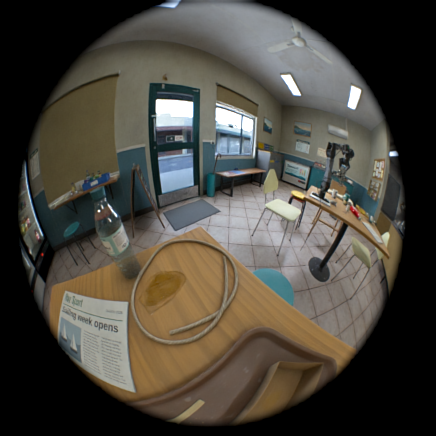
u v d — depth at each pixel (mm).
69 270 622
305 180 3238
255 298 211
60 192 681
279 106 3201
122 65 542
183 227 1637
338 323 311
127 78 755
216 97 1807
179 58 988
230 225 1703
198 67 1266
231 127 2378
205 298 217
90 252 1004
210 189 2429
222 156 2633
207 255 320
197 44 853
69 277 552
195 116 1777
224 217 1878
